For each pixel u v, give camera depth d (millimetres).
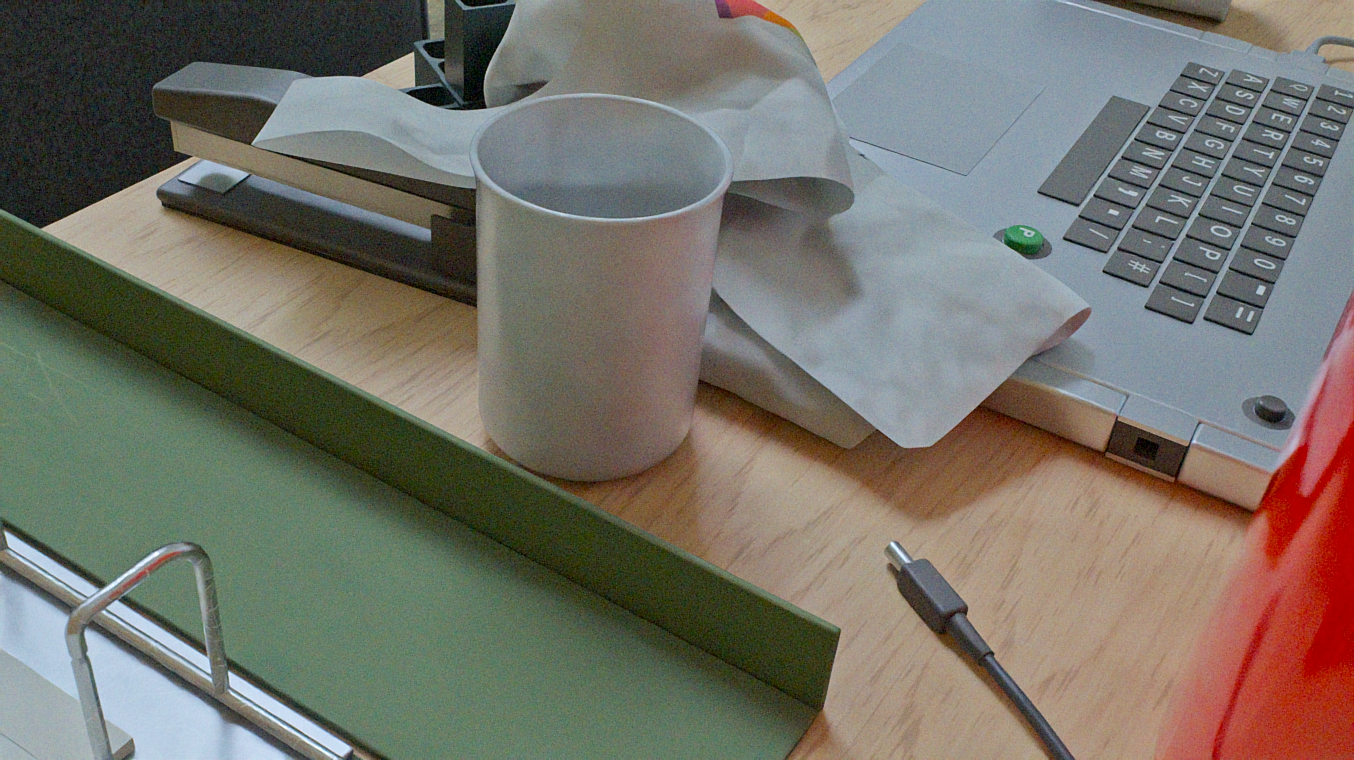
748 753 355
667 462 445
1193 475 448
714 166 409
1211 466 443
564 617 386
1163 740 361
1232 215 556
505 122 412
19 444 423
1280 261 532
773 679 374
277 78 510
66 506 404
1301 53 703
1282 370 478
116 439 428
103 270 452
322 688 361
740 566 411
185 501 410
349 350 477
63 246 459
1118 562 425
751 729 361
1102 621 405
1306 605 290
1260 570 311
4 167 947
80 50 952
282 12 1055
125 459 421
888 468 451
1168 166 587
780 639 365
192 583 385
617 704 364
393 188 495
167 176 554
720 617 373
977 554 423
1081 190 562
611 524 379
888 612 401
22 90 933
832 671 383
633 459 425
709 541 418
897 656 389
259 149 516
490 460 394
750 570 410
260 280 504
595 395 406
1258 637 308
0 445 422
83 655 299
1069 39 682
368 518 410
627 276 383
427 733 352
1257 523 321
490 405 428
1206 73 661
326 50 1105
